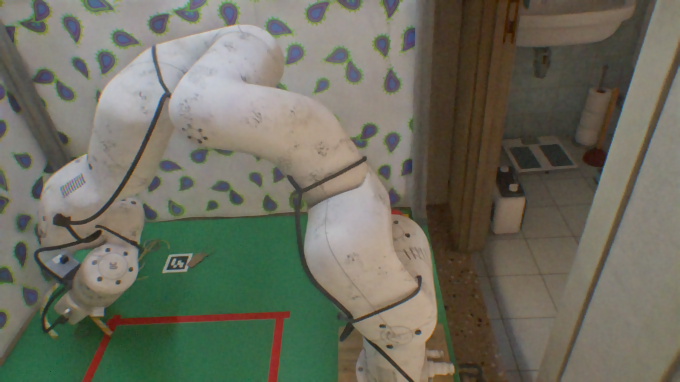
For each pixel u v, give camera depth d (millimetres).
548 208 2118
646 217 621
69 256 813
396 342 527
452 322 1676
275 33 881
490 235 2010
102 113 509
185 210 1149
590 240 756
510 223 1951
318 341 848
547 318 1658
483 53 1436
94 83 940
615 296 711
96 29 878
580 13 1763
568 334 860
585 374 826
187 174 1083
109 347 873
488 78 1475
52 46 905
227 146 463
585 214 2068
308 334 861
